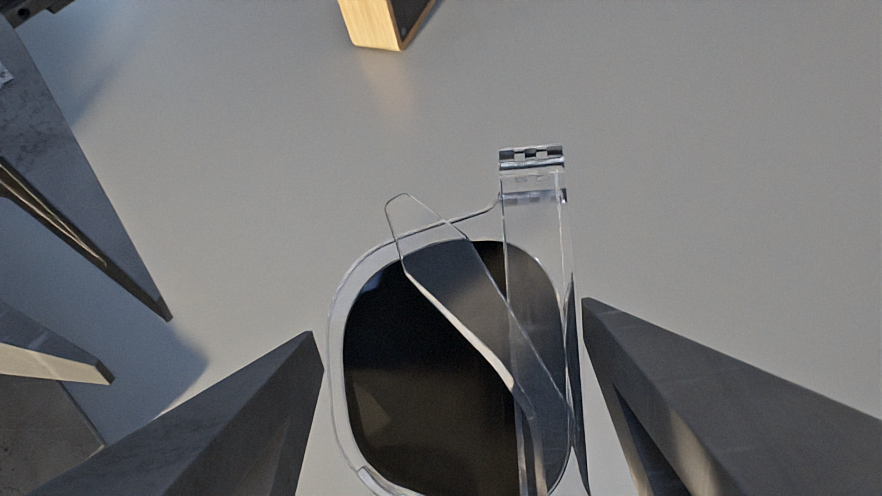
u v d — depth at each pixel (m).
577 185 0.406
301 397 0.119
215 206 0.448
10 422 0.345
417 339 0.129
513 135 0.440
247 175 0.460
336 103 0.488
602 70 0.461
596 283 0.365
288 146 0.470
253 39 0.553
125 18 0.606
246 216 0.438
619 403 0.107
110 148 0.502
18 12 0.176
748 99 0.424
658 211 0.385
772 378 0.082
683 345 0.095
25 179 0.124
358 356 0.131
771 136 0.403
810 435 0.069
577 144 0.426
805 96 0.417
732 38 0.458
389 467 0.129
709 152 0.404
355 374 0.131
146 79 0.545
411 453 0.128
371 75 0.500
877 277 0.339
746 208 0.377
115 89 0.545
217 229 0.435
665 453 0.086
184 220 0.445
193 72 0.540
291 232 0.423
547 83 0.463
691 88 0.437
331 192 0.438
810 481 0.062
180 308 0.403
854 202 0.367
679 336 0.099
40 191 0.124
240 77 0.526
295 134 0.476
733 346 0.331
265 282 0.404
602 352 0.112
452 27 0.517
